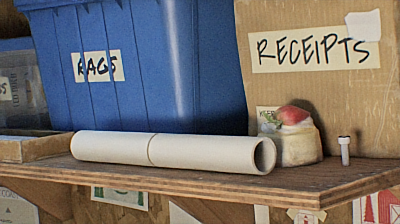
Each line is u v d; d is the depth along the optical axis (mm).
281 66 1059
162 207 1830
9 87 1596
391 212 1411
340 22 993
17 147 1203
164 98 1165
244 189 885
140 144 1054
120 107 1241
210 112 1181
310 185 856
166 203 1819
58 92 1349
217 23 1175
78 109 1319
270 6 1062
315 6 1014
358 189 861
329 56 1009
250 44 1093
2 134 1402
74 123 1334
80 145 1141
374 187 880
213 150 962
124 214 1928
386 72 961
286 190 846
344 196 844
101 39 1240
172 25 1134
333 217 1502
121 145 1079
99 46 1247
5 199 2288
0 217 2318
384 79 963
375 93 972
